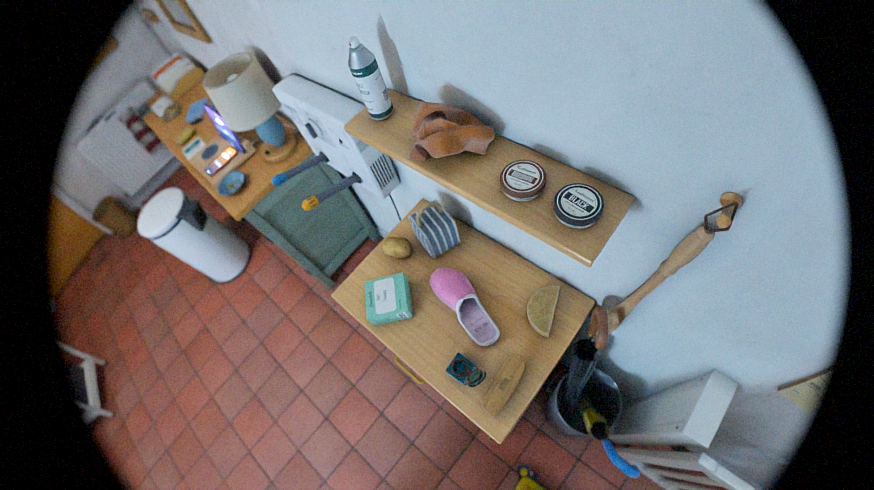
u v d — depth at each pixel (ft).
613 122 1.534
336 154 3.670
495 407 2.604
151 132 7.678
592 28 1.258
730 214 1.328
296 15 2.584
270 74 4.054
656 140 1.450
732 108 1.120
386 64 2.353
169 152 8.491
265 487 4.977
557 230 1.764
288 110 3.591
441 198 3.542
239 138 4.564
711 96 1.144
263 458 5.198
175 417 5.741
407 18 1.866
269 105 3.800
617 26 1.188
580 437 4.663
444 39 1.820
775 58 0.888
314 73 3.222
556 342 2.889
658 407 3.259
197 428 5.587
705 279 1.874
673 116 1.311
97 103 6.781
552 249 2.827
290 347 6.046
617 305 2.585
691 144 1.346
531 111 1.825
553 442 4.695
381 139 2.306
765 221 1.344
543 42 1.452
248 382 5.856
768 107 1.021
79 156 6.969
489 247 3.420
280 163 4.451
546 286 3.043
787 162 1.101
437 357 2.998
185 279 7.216
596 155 1.758
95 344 6.842
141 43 6.947
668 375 3.149
